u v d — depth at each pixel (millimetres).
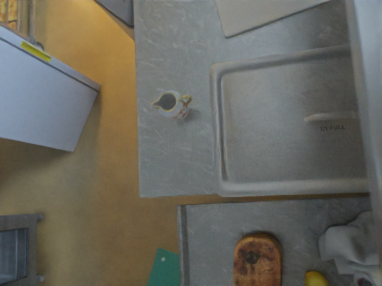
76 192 2213
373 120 243
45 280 2197
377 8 251
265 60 848
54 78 1849
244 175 830
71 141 2181
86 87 2117
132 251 2052
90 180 2195
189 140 950
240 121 849
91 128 2241
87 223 2162
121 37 2262
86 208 2178
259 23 924
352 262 860
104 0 1533
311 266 948
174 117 914
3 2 2257
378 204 244
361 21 253
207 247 1037
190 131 952
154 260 1993
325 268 937
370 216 889
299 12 906
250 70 861
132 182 2109
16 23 2228
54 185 2267
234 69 871
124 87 2209
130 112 2173
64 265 2172
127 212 2093
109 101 2227
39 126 1881
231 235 1021
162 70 1000
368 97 246
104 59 2279
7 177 2385
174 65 991
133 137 2145
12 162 2389
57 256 2194
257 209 1009
